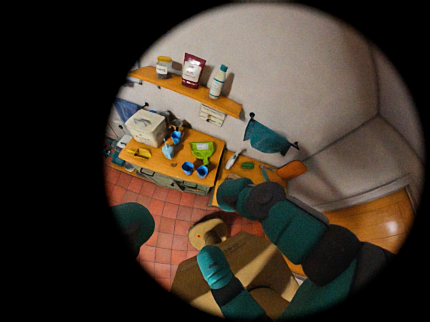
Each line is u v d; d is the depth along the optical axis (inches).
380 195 15.94
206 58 11.05
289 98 20.59
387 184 14.83
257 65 13.88
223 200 2.08
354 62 10.11
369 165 21.37
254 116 25.17
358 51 7.77
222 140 32.15
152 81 7.64
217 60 11.93
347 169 27.93
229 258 7.85
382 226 13.30
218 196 2.28
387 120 16.55
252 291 4.33
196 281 4.04
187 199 38.85
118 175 16.76
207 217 41.10
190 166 19.63
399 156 13.16
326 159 36.72
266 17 6.04
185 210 35.62
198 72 11.08
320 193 34.43
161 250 18.73
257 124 23.30
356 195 22.64
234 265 6.47
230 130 29.00
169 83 9.87
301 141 34.96
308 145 37.11
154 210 25.26
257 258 7.22
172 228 27.31
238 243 11.30
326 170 35.36
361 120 23.77
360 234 17.83
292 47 10.61
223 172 31.52
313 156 43.05
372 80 11.79
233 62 12.87
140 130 10.44
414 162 8.90
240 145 35.82
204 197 45.42
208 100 14.68
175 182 24.01
